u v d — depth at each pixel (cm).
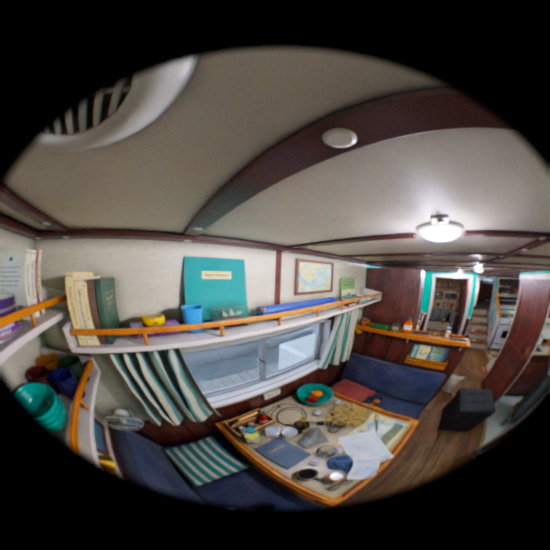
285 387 86.9
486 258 47.0
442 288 344.5
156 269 46.2
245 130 8.0
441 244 41.8
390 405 77.3
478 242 28.8
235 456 32.7
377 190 18.0
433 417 57.7
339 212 29.1
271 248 68.3
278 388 81.1
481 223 17.2
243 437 43.2
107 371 30.4
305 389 92.3
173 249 49.3
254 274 70.4
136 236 36.9
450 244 39.2
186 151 10.0
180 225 37.5
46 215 9.6
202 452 28.2
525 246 13.8
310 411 69.7
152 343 32.1
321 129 7.1
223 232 47.9
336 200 23.6
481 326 187.5
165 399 34.6
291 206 27.7
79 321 20.2
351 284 121.1
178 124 5.6
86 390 13.7
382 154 9.8
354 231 42.2
